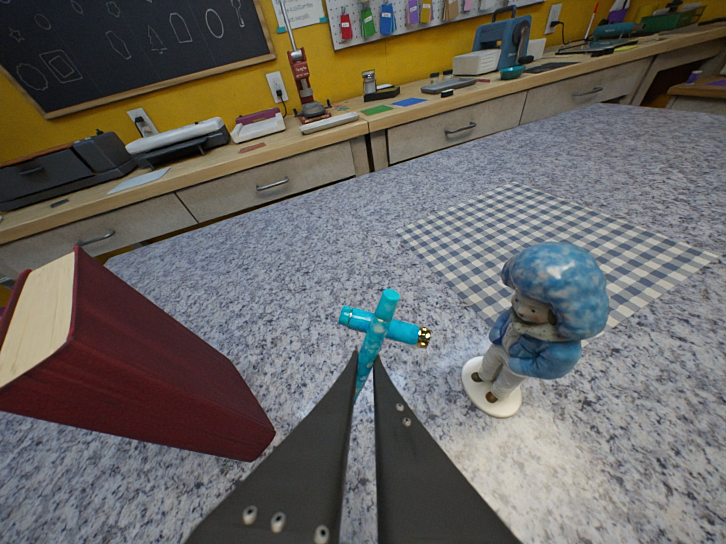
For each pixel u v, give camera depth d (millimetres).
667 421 208
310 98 1013
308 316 374
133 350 139
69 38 833
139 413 136
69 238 740
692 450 192
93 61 886
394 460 64
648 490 181
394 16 1048
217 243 602
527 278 129
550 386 245
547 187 511
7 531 237
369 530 195
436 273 388
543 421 225
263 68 1054
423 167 706
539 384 248
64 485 260
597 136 648
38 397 100
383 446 69
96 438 293
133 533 220
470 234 443
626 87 976
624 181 477
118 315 155
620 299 297
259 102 1130
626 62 904
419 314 339
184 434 166
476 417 238
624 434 207
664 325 266
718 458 185
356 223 547
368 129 791
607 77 921
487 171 614
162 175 755
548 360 144
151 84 975
